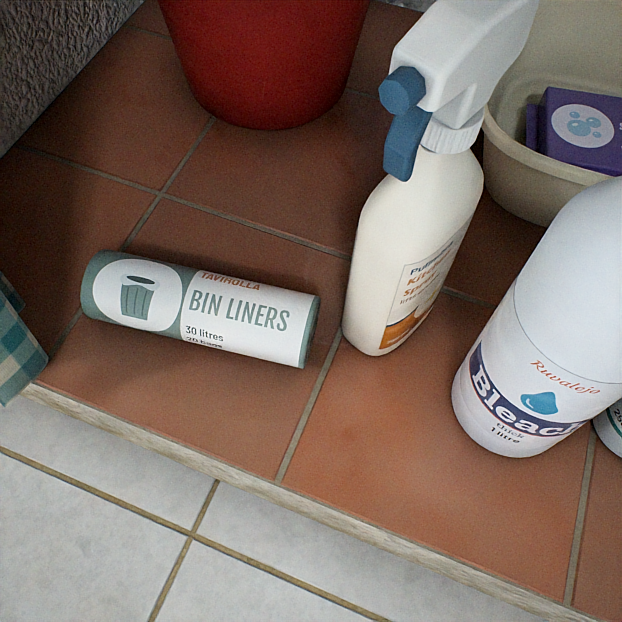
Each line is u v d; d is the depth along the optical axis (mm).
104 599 429
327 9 455
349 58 543
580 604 369
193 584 435
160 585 434
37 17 533
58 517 457
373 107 592
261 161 552
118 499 466
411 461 412
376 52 636
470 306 477
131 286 418
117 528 454
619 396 310
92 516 458
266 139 567
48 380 437
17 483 469
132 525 455
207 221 515
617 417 394
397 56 230
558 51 595
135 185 536
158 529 454
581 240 251
